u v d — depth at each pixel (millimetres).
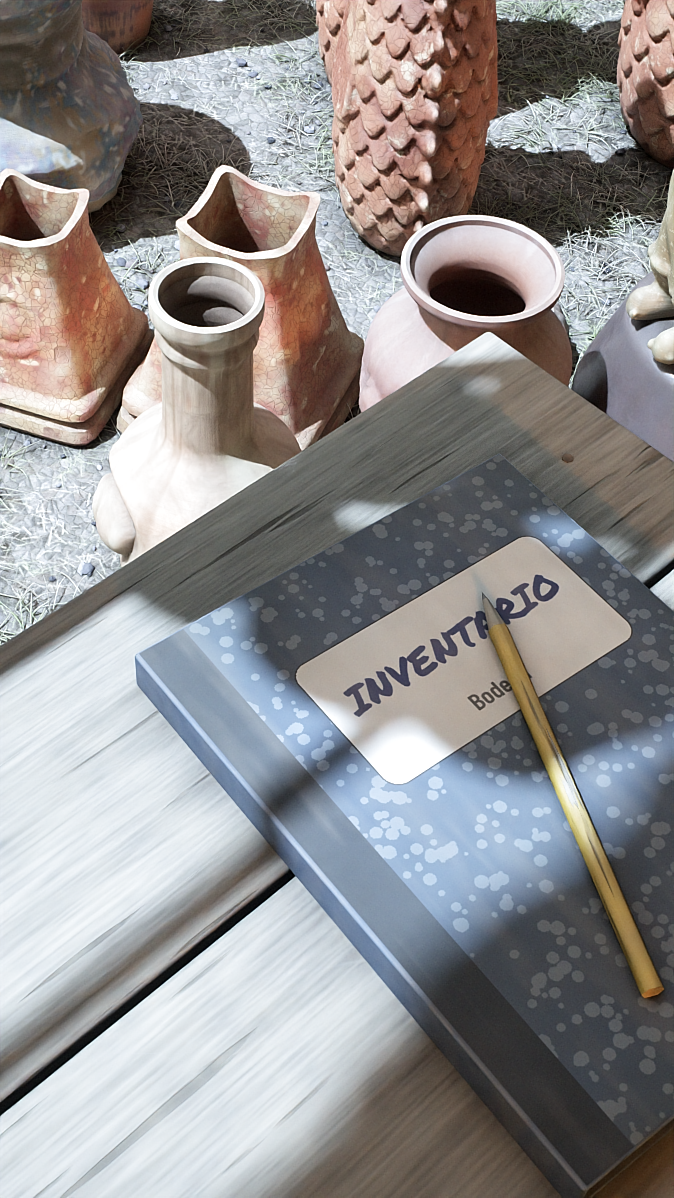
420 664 556
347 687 548
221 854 526
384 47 1810
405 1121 473
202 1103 473
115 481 1547
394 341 1542
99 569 1693
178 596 592
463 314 1456
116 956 501
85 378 1770
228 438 1495
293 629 563
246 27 2351
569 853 512
